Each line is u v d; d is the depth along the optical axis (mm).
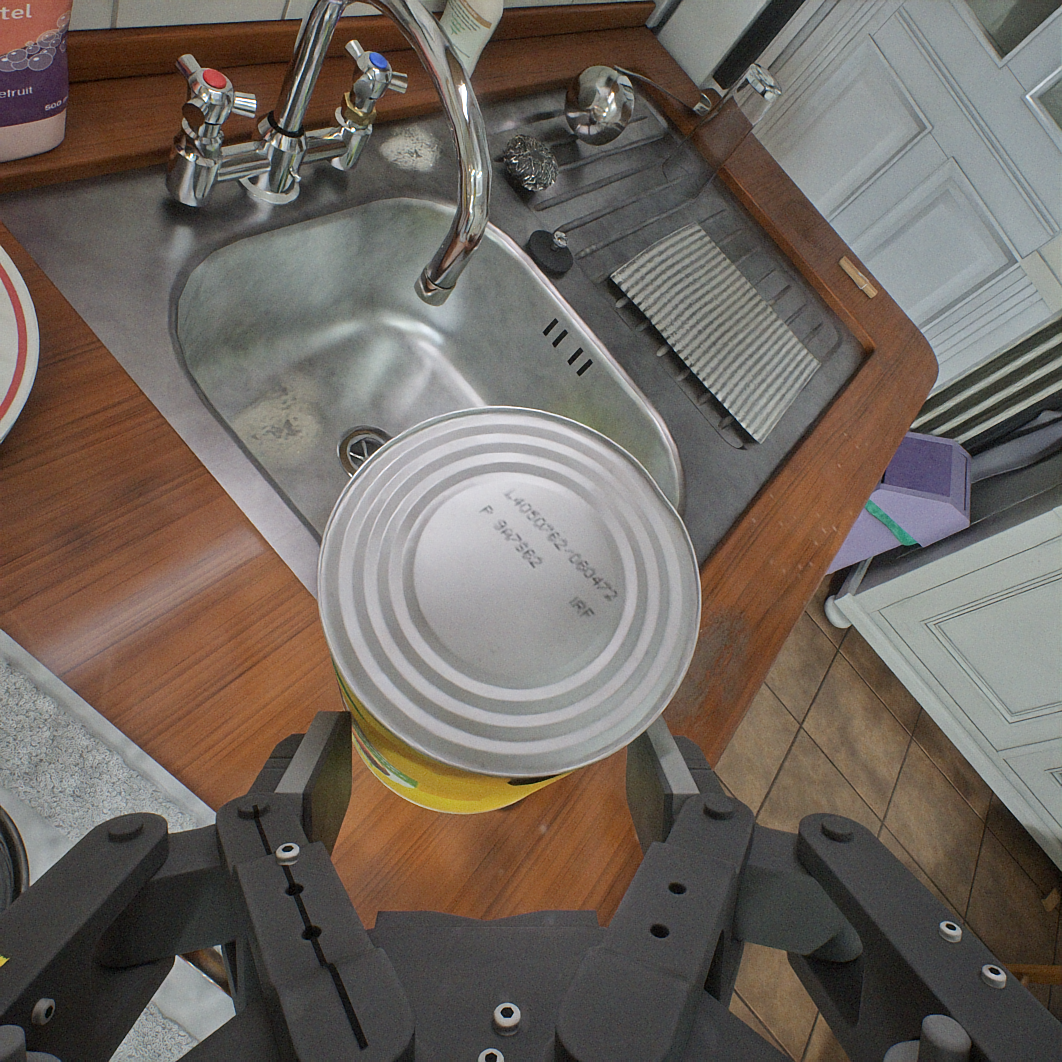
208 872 120
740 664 631
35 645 378
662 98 1066
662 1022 78
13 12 412
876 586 2081
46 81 462
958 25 1586
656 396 763
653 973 85
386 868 416
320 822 142
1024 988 93
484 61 850
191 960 347
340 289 755
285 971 86
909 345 1113
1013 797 2130
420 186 718
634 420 764
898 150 1719
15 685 363
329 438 732
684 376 812
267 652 435
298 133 600
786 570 721
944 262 1671
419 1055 82
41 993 92
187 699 402
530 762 134
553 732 137
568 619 146
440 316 833
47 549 400
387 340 826
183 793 379
